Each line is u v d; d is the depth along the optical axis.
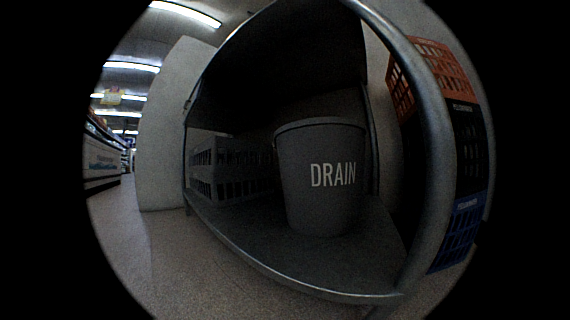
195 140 0.976
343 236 0.214
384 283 0.062
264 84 0.581
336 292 0.078
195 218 0.657
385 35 0.055
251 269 0.309
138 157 0.438
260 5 0.916
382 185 0.499
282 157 0.274
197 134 0.994
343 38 0.255
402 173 0.436
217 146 0.427
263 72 0.479
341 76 0.495
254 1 0.776
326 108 0.682
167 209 0.648
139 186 0.427
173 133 0.760
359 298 0.059
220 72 0.414
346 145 0.209
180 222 0.532
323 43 0.299
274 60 0.403
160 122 0.623
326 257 0.157
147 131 0.510
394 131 0.461
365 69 0.400
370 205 0.363
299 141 0.230
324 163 0.213
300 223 0.246
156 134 0.600
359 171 0.226
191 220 0.610
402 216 0.371
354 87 0.574
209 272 0.237
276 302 0.169
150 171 0.548
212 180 0.406
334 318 0.091
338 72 0.468
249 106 0.698
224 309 0.105
